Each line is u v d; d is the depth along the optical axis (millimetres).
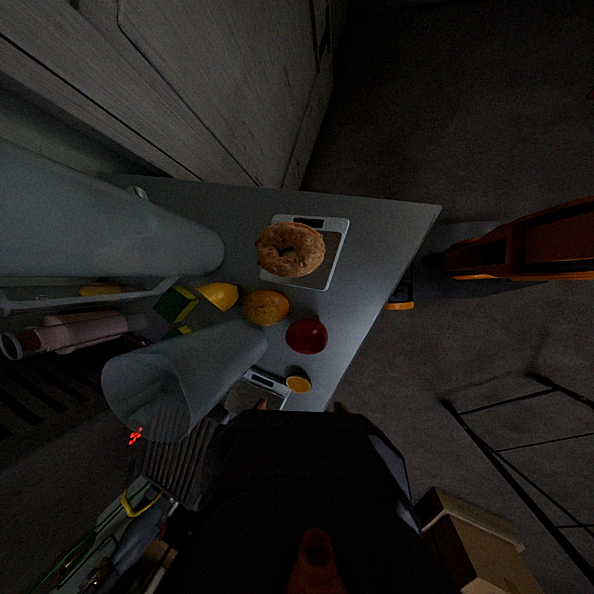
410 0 740
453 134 782
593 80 643
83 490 280
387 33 792
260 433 97
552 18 647
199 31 337
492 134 745
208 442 316
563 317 775
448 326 914
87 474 274
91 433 250
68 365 324
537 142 710
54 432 219
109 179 316
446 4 722
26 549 237
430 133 806
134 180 298
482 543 877
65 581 696
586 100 655
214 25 353
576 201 291
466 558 825
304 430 99
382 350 1036
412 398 1031
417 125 815
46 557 272
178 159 391
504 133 734
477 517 970
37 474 209
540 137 706
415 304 943
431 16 741
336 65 869
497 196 773
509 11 675
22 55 202
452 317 901
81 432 236
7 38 192
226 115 454
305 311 244
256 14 415
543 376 797
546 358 816
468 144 773
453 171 804
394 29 783
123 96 282
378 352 1045
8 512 198
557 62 661
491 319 854
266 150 644
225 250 267
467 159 782
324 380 253
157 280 322
